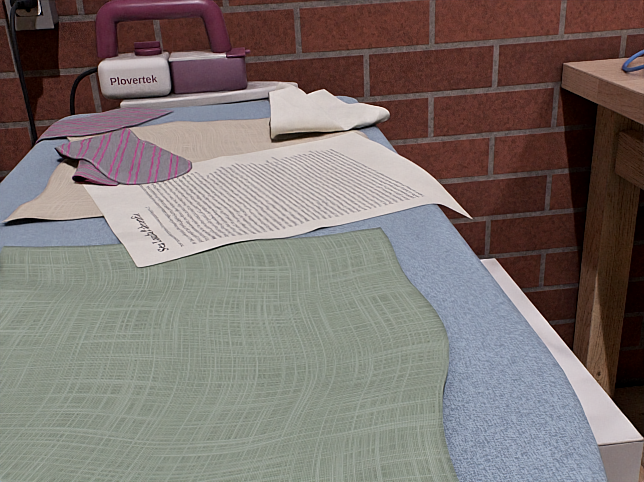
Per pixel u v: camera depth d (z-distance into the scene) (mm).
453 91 1180
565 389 337
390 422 311
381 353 366
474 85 1181
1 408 339
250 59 1123
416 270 458
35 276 470
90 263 486
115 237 534
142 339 391
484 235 1288
